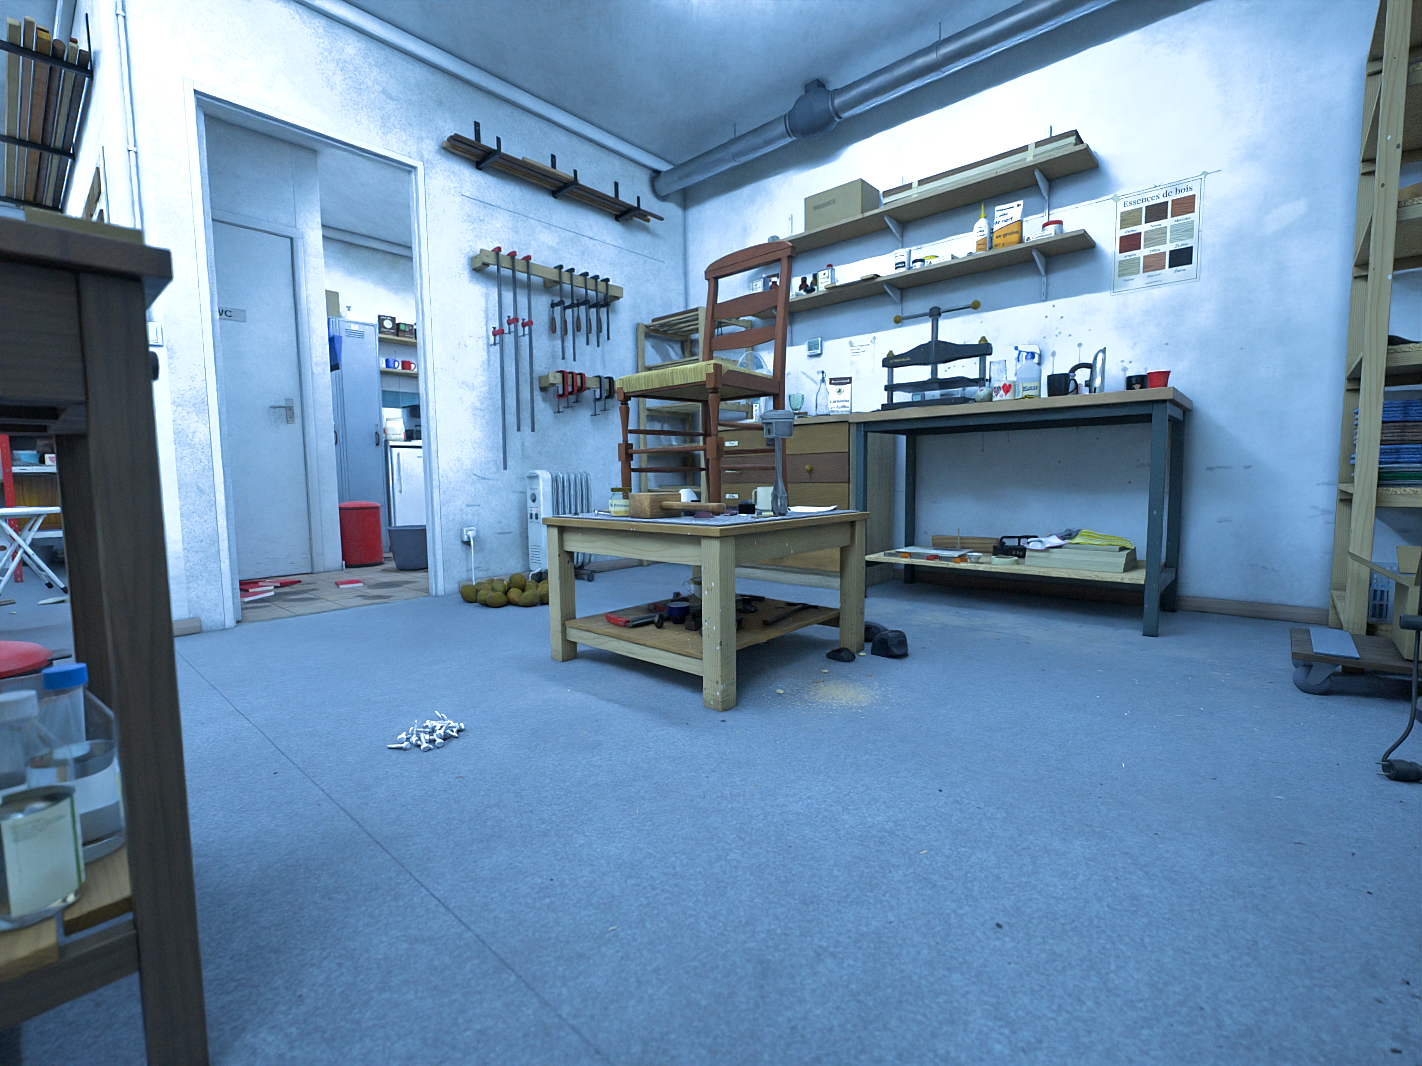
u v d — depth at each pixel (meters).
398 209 4.757
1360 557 1.677
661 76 3.219
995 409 2.462
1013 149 2.733
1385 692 1.627
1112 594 2.768
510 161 3.186
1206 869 0.917
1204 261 2.491
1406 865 0.920
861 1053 0.633
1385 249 1.684
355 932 0.813
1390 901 0.844
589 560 3.605
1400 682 1.701
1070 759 1.273
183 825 0.592
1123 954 0.758
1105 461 2.761
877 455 3.248
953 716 1.506
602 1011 0.687
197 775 1.255
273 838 1.030
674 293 4.251
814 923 0.818
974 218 3.052
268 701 1.673
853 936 0.794
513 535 3.437
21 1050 0.650
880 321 3.409
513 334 3.383
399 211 4.793
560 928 0.815
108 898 0.594
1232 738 1.362
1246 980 0.717
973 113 3.021
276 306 3.783
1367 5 2.157
